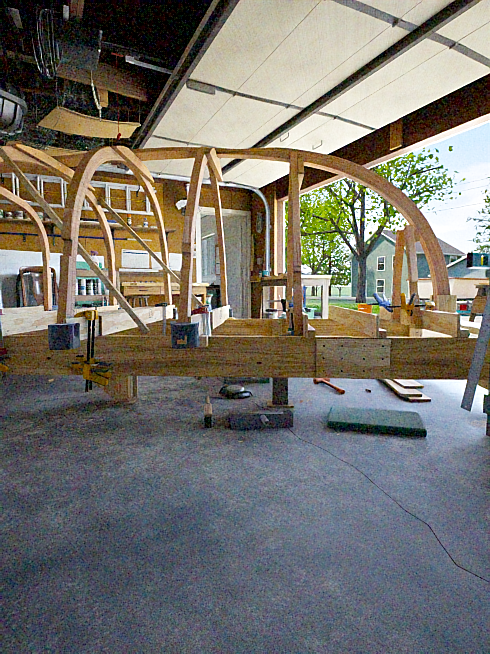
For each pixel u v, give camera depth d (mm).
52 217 2307
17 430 1895
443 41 2641
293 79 3101
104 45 2833
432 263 2804
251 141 4369
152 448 1663
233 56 2805
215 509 1191
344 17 2405
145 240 6246
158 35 4182
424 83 3145
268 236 6421
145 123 3945
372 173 2777
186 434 1825
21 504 1228
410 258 2679
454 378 2161
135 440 1755
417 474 1409
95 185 5861
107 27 4019
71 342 1958
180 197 6508
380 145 4348
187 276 2106
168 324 3772
